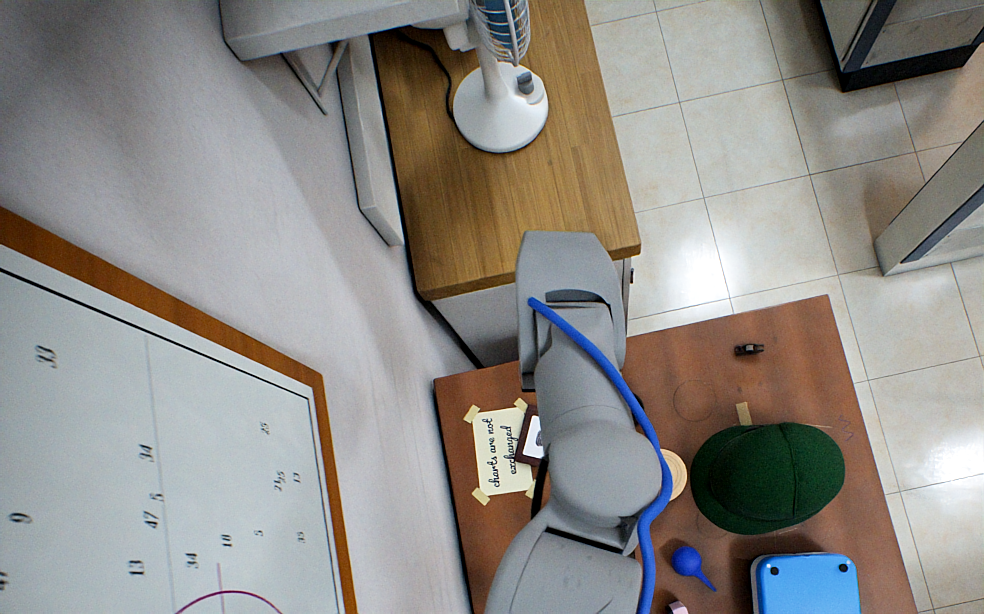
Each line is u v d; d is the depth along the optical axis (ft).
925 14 5.329
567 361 0.996
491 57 2.633
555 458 0.821
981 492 5.566
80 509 0.774
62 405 0.781
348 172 2.335
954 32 5.625
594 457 0.819
